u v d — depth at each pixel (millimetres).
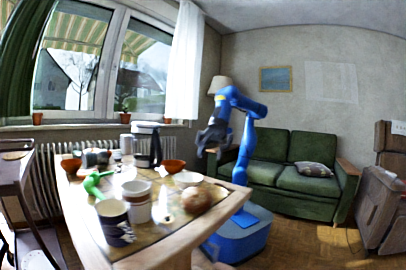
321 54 1663
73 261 494
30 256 226
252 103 804
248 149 922
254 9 1679
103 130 1202
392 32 748
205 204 428
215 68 2525
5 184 147
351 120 1501
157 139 763
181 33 1591
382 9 550
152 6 1345
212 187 618
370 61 1207
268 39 2099
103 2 945
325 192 1047
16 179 195
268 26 2054
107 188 488
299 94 1921
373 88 1246
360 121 1418
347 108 1527
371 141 1315
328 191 1031
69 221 250
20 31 288
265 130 2054
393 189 435
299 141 1775
